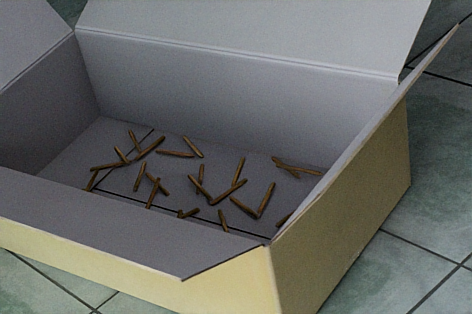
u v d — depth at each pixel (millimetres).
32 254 1209
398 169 1094
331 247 1006
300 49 1125
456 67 1310
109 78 1361
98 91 1398
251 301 969
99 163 1338
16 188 1026
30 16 1313
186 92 1277
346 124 1135
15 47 1288
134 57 1296
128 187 1283
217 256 852
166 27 1248
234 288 973
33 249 1198
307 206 828
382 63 1060
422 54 1355
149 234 901
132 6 1295
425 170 1161
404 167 1107
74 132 1396
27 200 986
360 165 1009
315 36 1121
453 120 1222
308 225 949
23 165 1329
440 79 1298
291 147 1221
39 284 1181
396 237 1086
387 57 1060
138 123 1390
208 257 849
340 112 1128
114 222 930
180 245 876
